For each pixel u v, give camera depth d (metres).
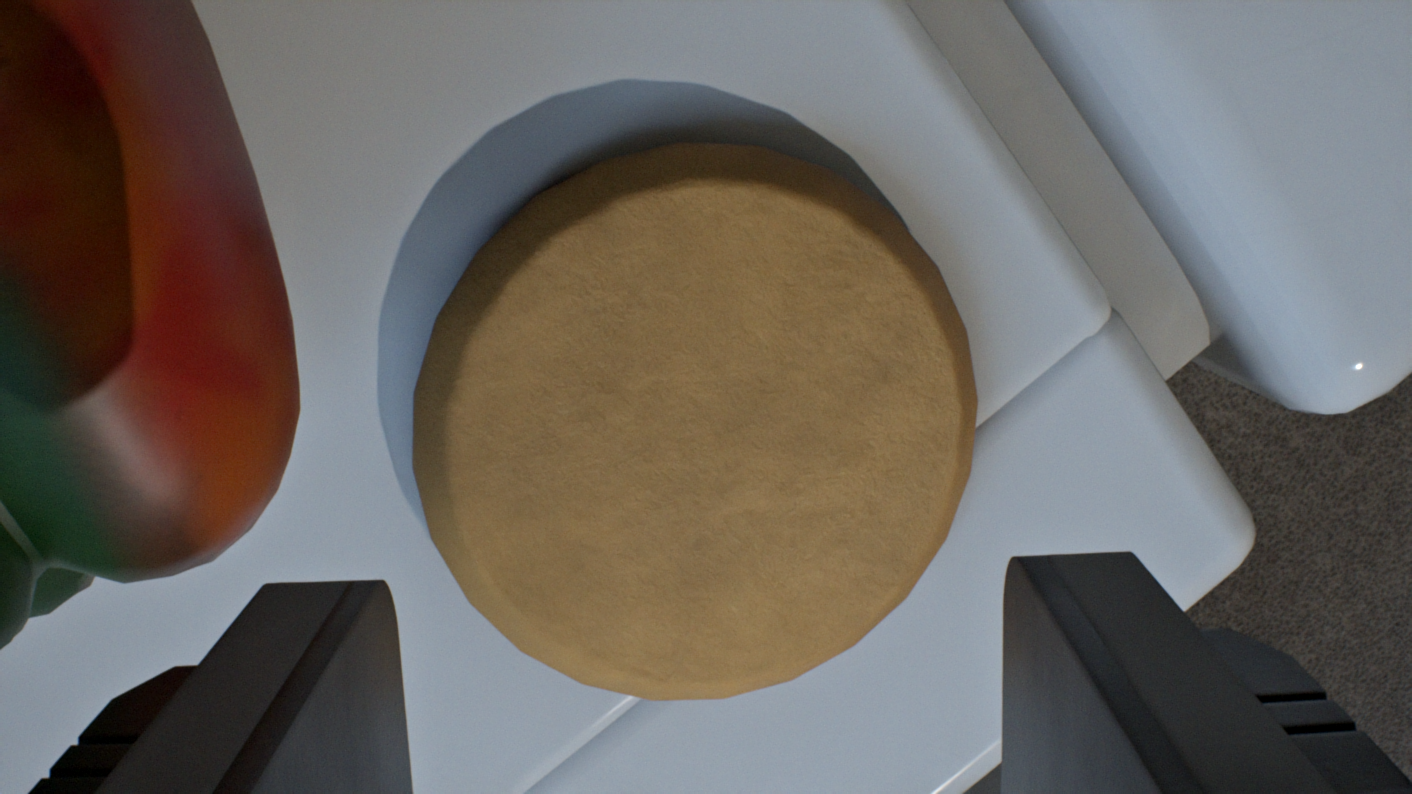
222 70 0.164
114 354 0.114
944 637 0.196
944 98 0.180
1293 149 0.193
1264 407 1.145
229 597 0.178
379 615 0.095
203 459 0.121
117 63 0.112
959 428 0.180
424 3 0.167
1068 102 0.199
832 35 0.175
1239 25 0.188
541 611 0.176
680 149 0.170
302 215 0.170
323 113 0.167
